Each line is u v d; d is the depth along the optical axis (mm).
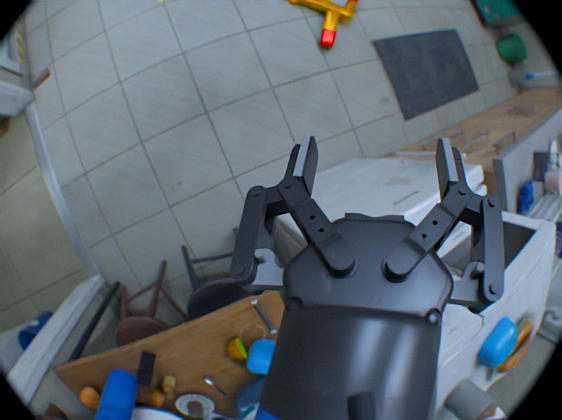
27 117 999
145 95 1157
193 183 1281
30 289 1139
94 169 1156
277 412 80
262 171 1345
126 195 1216
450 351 336
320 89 1338
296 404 78
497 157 597
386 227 130
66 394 556
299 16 1243
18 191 1052
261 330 661
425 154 807
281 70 1279
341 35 1309
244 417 555
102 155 1155
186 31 1139
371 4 1310
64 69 1015
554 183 605
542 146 637
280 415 79
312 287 125
